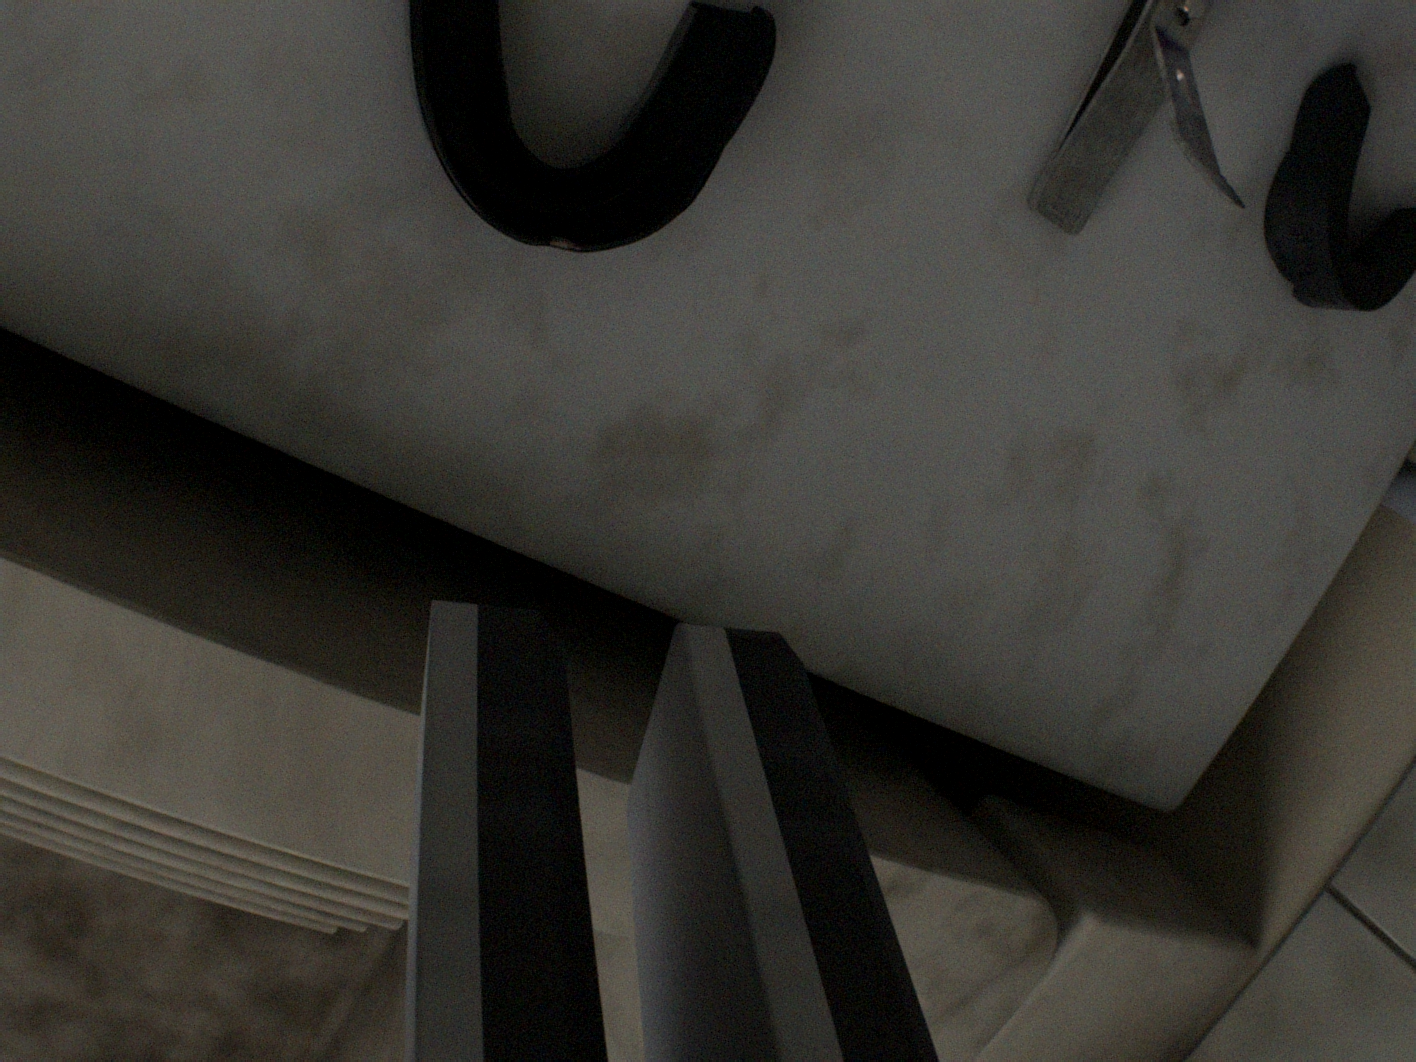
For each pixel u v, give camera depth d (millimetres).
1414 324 294
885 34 206
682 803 77
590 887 225
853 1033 55
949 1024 292
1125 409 264
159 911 469
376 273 192
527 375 210
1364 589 368
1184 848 390
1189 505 286
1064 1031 317
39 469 189
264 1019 515
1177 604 299
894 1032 56
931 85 213
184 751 182
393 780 199
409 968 70
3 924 443
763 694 78
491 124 182
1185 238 250
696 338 219
